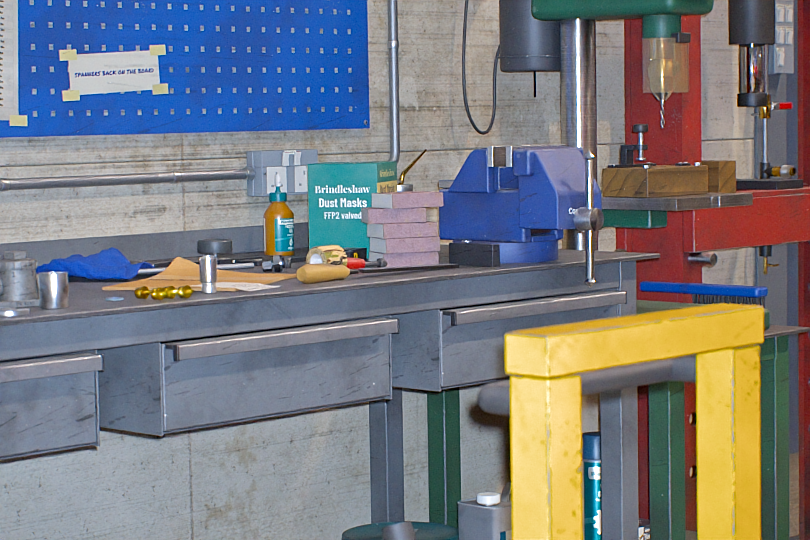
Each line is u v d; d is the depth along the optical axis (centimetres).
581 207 350.9
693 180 404.9
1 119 350.0
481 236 359.7
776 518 412.2
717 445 218.0
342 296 319.0
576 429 197.6
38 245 358.6
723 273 508.5
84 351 286.8
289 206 402.4
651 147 442.5
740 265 513.6
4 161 353.7
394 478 414.5
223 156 389.5
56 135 358.4
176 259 337.9
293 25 397.7
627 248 448.7
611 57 472.8
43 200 360.2
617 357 201.2
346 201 370.4
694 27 438.3
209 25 382.4
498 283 345.3
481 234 359.6
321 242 372.2
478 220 359.9
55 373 277.0
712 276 505.2
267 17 392.8
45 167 360.2
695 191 405.5
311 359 314.8
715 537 219.0
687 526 444.0
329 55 405.0
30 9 353.4
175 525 384.9
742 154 512.2
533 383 195.4
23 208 357.2
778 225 459.0
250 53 390.0
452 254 352.5
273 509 402.7
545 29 420.0
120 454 374.8
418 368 339.0
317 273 319.0
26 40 353.1
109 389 301.9
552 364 194.1
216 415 301.4
